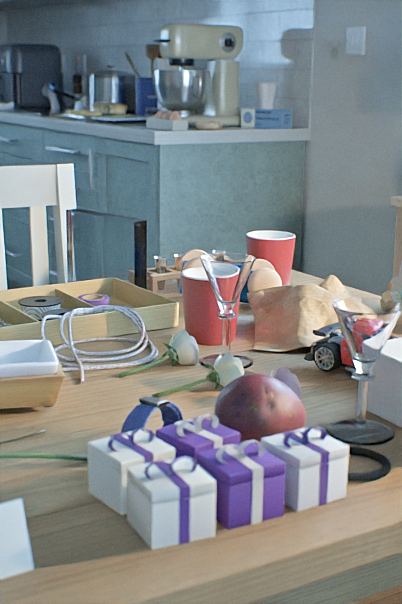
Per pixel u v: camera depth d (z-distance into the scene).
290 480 0.759
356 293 1.516
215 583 0.656
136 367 1.119
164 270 1.474
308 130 3.273
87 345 1.206
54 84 4.590
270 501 0.738
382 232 3.022
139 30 4.233
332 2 3.101
